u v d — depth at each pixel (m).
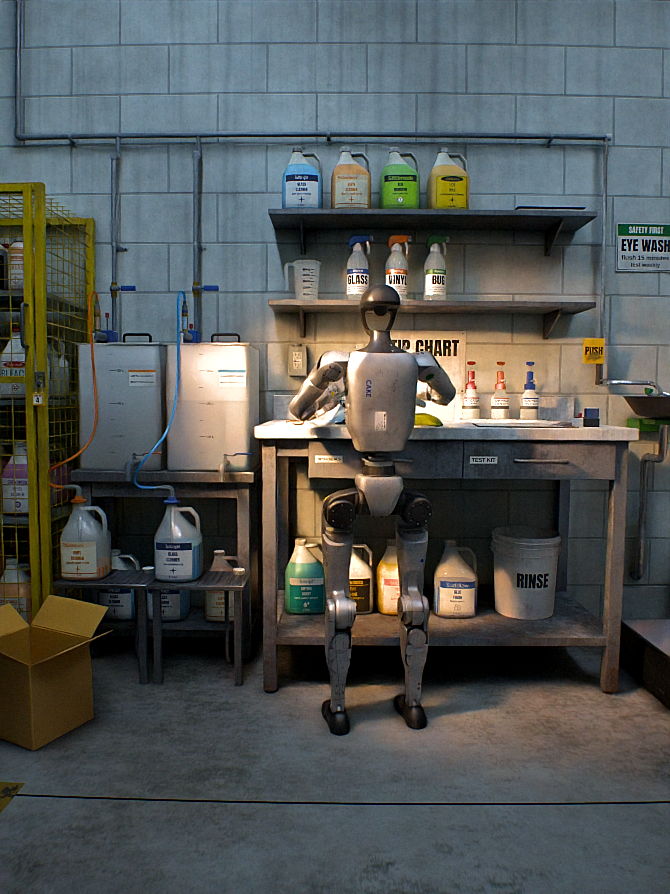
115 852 1.398
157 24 2.624
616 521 2.135
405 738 1.900
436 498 2.742
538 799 1.600
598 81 2.620
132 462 2.301
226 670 2.371
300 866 1.366
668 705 2.043
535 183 2.651
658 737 1.892
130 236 2.683
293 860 1.384
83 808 1.551
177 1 2.617
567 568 2.756
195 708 2.076
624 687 2.230
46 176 2.670
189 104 2.645
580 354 2.695
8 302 2.397
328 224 2.597
